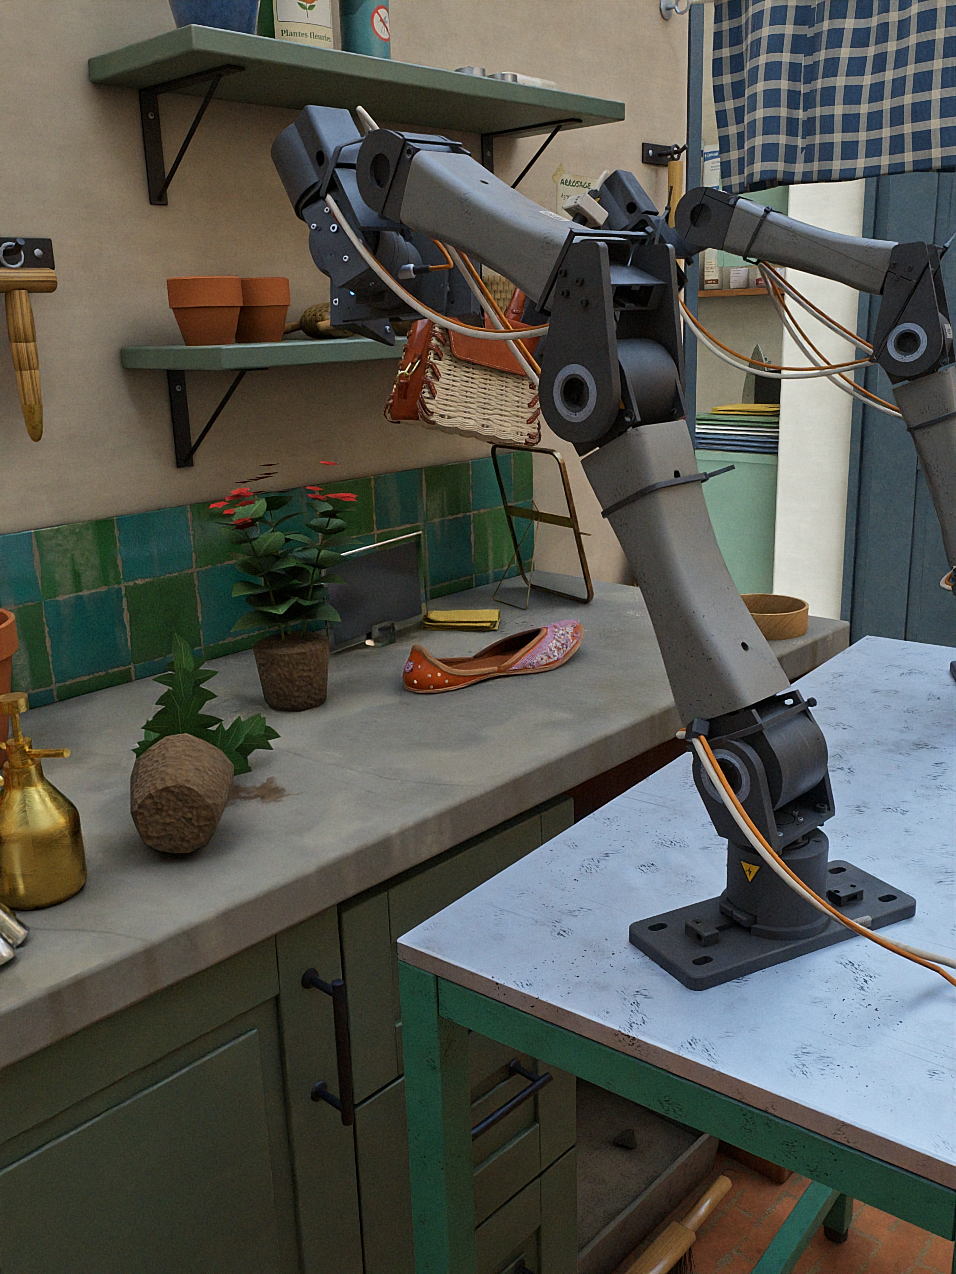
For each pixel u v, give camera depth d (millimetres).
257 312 1320
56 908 847
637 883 829
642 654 1427
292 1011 945
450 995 747
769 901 729
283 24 1305
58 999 754
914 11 1399
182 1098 879
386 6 1384
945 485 1143
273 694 1253
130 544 1350
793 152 1558
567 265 724
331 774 1080
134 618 1370
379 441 1620
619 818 936
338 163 894
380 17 1377
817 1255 1618
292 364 1246
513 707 1249
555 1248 1307
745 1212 1699
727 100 1615
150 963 803
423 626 1572
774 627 1465
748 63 1555
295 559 1222
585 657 1422
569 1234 1325
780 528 3083
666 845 887
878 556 2818
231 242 1393
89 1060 810
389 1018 1035
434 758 1112
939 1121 579
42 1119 790
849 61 1475
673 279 755
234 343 1325
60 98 1214
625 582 2116
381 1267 1085
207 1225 919
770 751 708
